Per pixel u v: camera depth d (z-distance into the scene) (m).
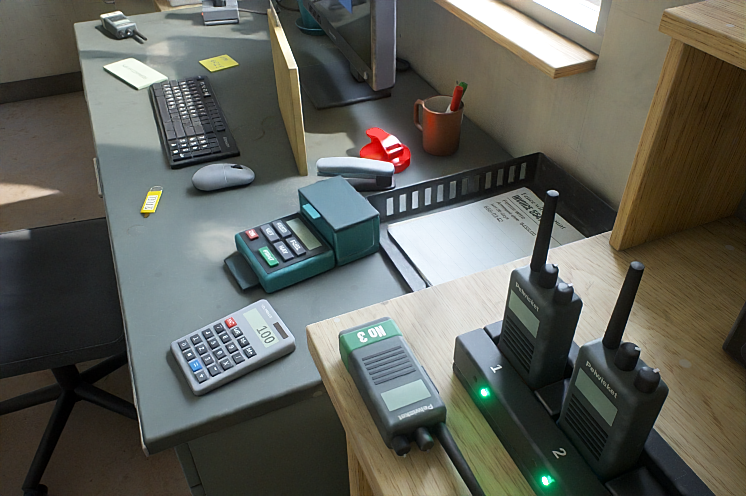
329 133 1.304
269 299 0.923
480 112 1.306
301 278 0.944
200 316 0.899
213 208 1.104
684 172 0.696
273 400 0.790
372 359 0.575
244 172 1.142
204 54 1.634
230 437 0.832
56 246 1.464
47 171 2.596
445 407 0.536
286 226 0.999
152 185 1.163
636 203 0.696
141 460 1.557
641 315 0.659
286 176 1.180
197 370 0.805
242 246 0.968
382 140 1.172
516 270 0.511
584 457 0.483
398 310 0.670
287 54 1.084
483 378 0.540
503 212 1.063
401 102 1.408
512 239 1.006
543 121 1.111
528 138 1.168
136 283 0.955
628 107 0.913
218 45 1.680
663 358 0.614
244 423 0.826
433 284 0.927
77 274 1.400
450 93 1.406
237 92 1.460
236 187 1.154
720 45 0.523
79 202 2.421
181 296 0.931
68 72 3.102
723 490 0.510
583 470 0.469
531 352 0.515
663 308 0.667
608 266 0.720
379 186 1.134
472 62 1.283
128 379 1.752
